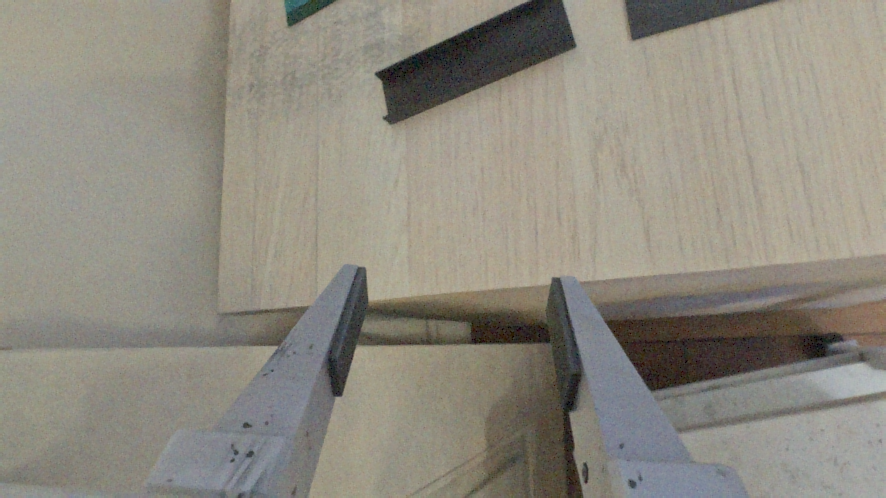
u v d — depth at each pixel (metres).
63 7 0.389
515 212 0.305
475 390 0.537
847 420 0.334
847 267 0.344
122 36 0.432
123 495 0.060
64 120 0.380
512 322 0.901
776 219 0.249
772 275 0.372
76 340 0.370
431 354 0.443
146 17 0.455
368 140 0.358
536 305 0.554
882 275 0.401
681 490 0.073
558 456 0.899
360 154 0.359
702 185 0.265
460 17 0.343
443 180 0.328
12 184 0.344
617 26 0.298
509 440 0.645
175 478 0.072
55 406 0.169
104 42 0.416
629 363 0.098
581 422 0.097
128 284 0.412
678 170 0.271
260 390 0.090
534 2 0.311
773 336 0.861
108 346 0.391
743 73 0.266
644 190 0.277
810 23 0.257
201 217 0.486
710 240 0.260
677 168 0.272
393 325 0.810
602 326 0.108
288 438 0.079
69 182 0.378
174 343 0.444
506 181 0.310
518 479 0.679
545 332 1.018
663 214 0.271
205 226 0.489
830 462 0.334
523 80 0.317
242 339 0.516
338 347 0.103
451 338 0.978
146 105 0.445
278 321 0.568
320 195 0.368
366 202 0.350
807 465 0.339
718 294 0.510
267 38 0.416
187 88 0.488
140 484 0.193
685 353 0.911
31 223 0.352
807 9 0.258
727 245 0.256
